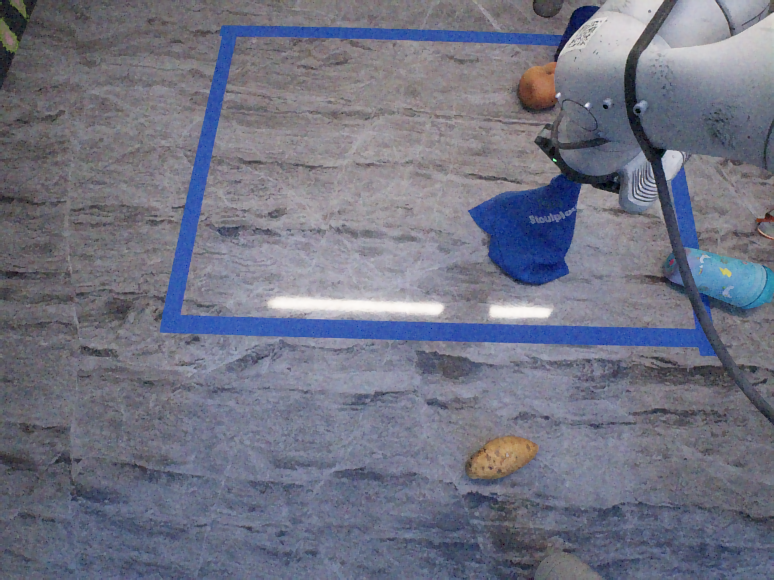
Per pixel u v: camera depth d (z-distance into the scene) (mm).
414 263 700
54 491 603
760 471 598
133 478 607
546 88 721
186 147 773
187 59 834
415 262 701
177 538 584
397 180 746
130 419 632
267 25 858
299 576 568
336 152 765
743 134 157
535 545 576
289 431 625
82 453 618
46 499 600
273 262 704
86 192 748
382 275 695
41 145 780
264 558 575
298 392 641
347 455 614
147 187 749
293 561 574
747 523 578
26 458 616
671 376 640
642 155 343
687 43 182
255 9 871
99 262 708
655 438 614
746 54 147
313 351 659
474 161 756
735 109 155
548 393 636
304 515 591
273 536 583
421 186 742
